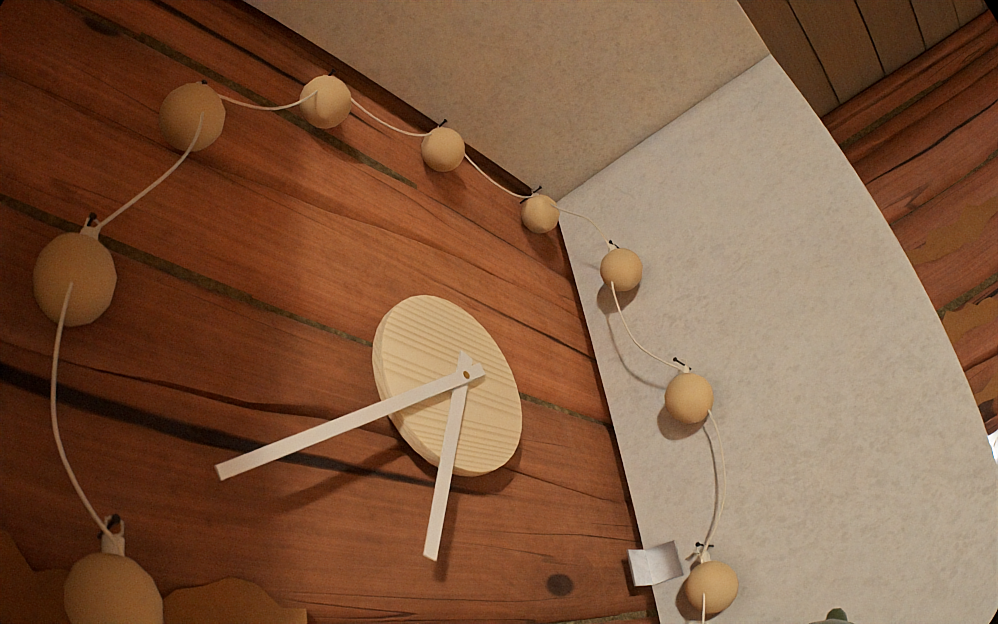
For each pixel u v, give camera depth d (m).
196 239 0.324
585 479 0.502
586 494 0.495
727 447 0.462
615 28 0.506
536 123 0.589
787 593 0.386
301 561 0.278
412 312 0.389
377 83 0.522
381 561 0.313
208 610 0.227
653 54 0.534
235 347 0.309
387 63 0.505
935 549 0.319
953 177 0.757
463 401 0.378
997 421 0.671
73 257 0.209
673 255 0.557
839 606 0.355
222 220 0.343
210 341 0.299
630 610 0.477
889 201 0.826
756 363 0.467
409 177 0.542
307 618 0.271
